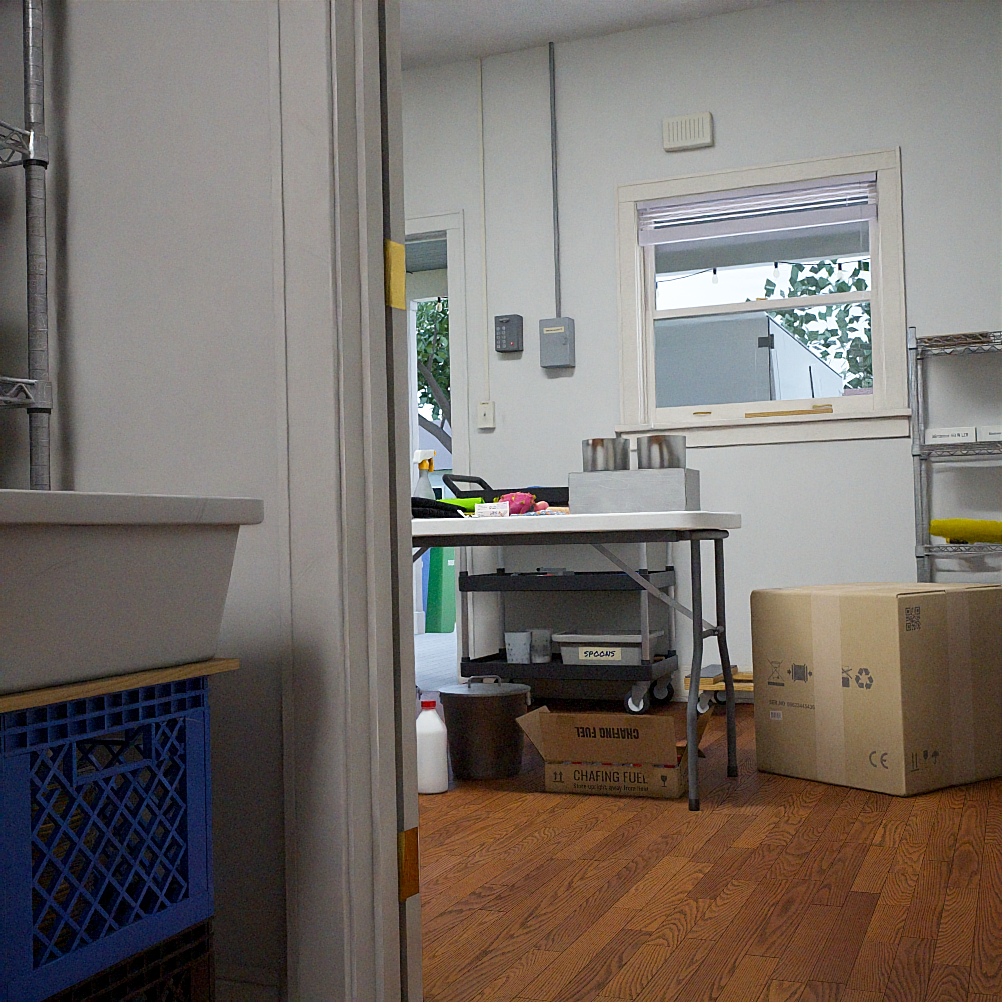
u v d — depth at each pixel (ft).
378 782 5.362
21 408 5.910
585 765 11.153
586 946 7.015
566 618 17.753
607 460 10.579
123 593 4.133
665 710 16.258
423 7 16.601
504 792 11.298
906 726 10.659
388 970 5.381
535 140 18.026
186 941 4.497
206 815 4.601
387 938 5.382
